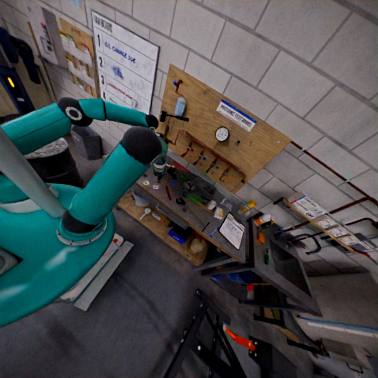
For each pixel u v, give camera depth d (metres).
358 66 0.476
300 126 0.676
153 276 1.112
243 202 1.164
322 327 0.860
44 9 0.905
